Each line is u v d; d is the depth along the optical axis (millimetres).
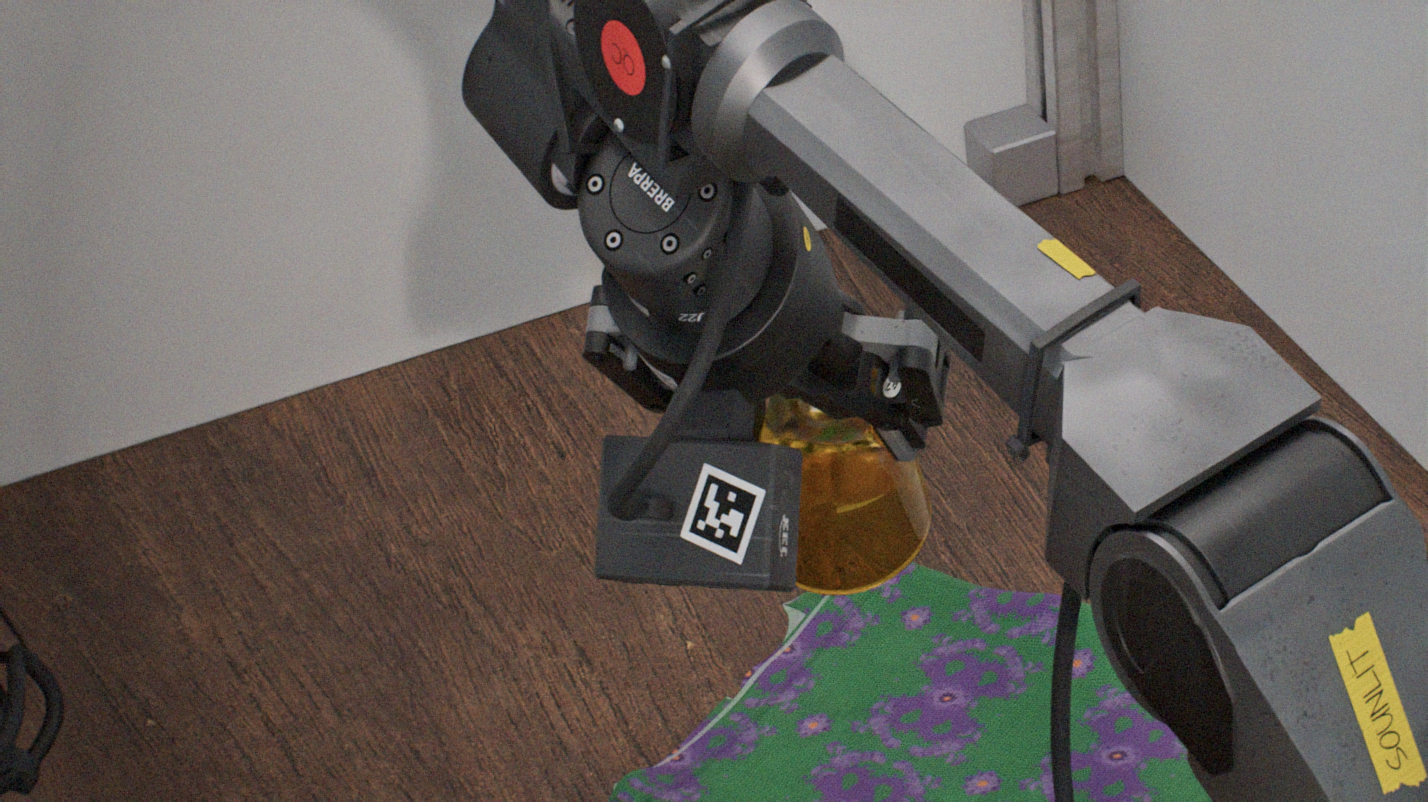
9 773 1558
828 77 1376
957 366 2191
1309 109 2112
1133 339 1295
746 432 1514
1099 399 1275
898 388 1592
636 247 1445
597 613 2026
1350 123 2074
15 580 2077
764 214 1486
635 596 2036
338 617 2036
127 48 2085
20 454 2144
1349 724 1253
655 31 1376
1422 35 1983
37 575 2079
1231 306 2225
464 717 1963
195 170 2128
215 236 2147
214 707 1981
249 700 1984
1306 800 1249
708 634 2007
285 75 2130
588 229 1452
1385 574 1267
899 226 1329
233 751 1952
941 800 1874
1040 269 1315
